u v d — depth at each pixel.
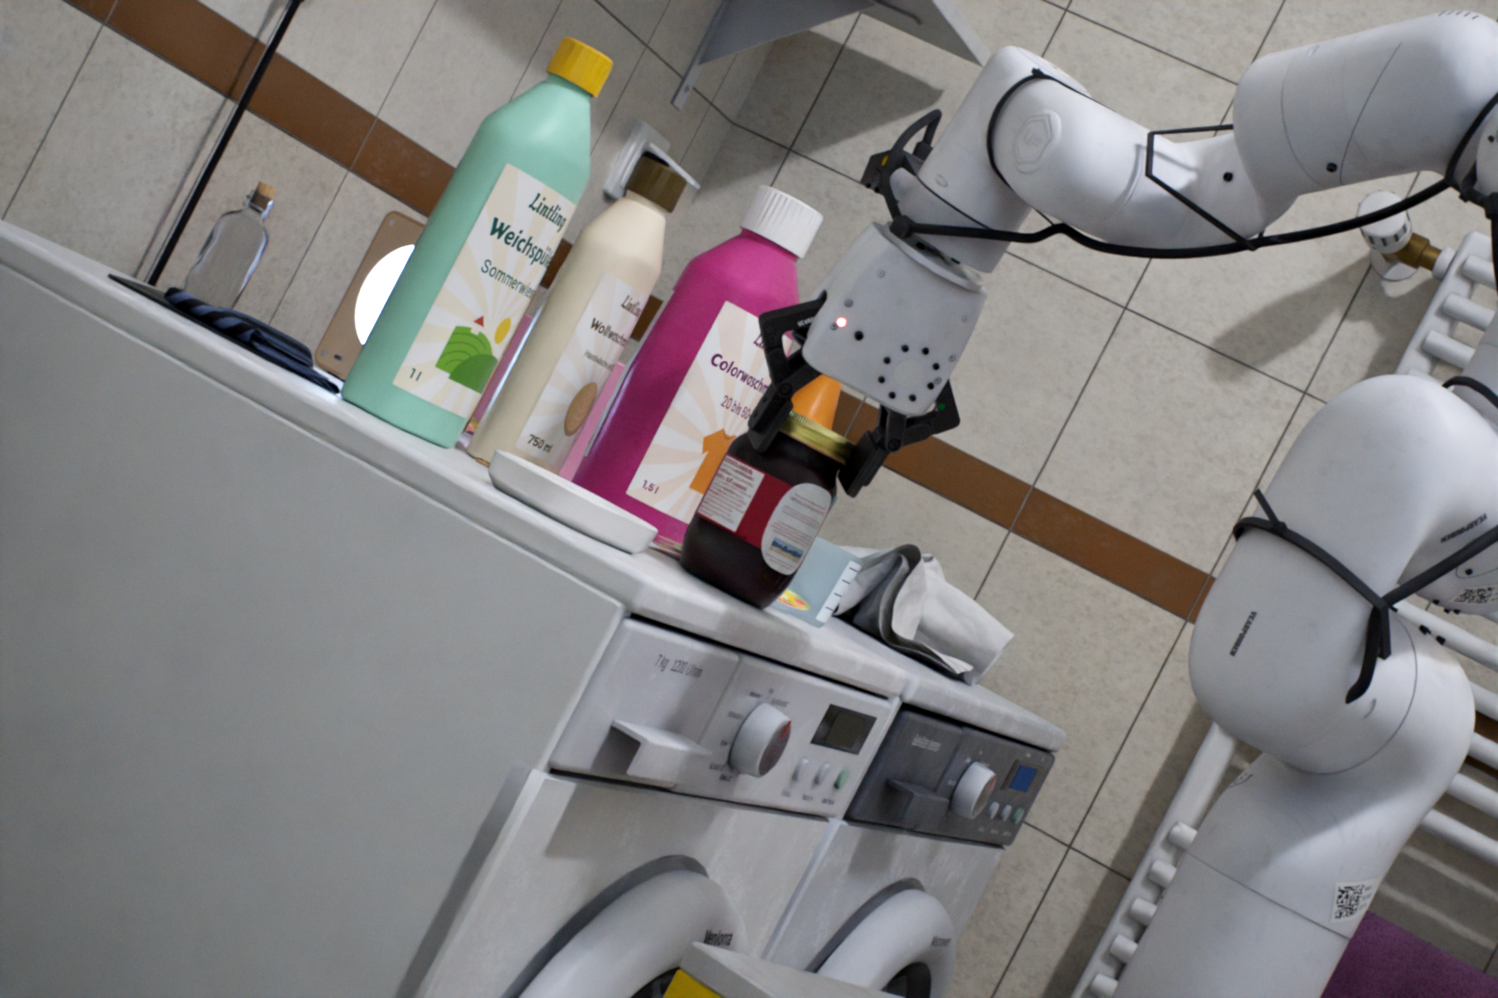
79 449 1.755
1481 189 1.509
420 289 1.833
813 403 2.763
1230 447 2.824
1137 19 2.918
